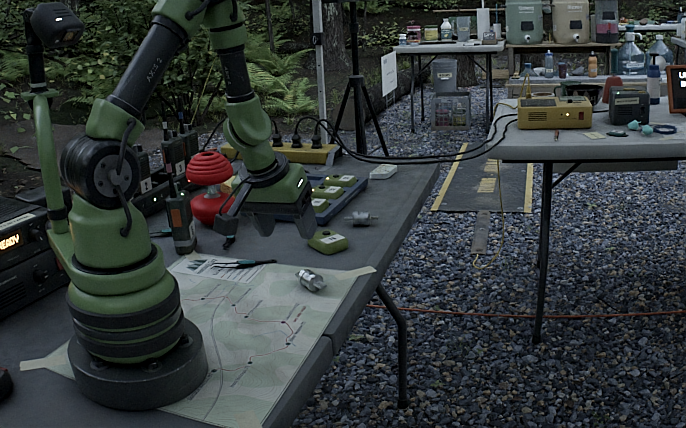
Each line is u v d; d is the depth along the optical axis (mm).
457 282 2324
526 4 4823
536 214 3002
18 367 613
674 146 1527
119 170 582
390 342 1900
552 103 1870
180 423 546
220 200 1162
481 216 3021
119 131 602
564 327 1864
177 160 1386
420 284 2347
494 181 3585
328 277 926
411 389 1615
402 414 1488
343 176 1380
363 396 1597
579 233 2684
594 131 1755
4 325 714
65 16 877
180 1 663
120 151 586
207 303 838
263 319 791
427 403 1535
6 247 760
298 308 824
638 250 2389
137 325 573
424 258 2589
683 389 1353
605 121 1873
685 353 1532
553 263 2399
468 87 7262
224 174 1149
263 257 1015
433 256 2601
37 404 542
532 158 1667
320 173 1525
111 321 562
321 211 1185
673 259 2227
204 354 650
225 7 707
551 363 1656
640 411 1319
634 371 1507
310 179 1434
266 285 901
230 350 706
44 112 774
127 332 570
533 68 7024
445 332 1945
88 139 603
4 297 737
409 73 7176
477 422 1413
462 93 5322
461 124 5035
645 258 2284
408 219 1197
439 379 1647
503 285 2252
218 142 5041
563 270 2319
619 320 1842
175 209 1009
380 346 1887
